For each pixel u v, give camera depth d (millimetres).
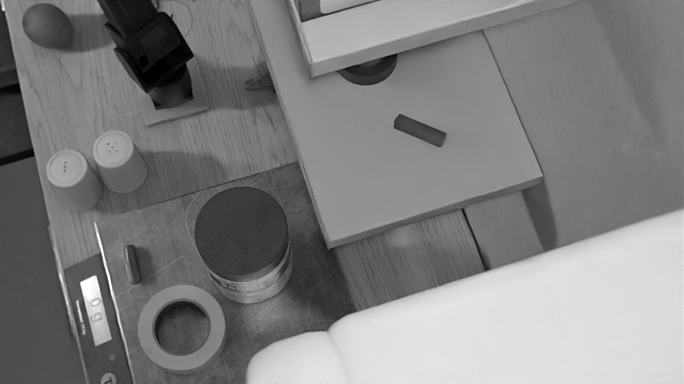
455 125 1049
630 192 817
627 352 443
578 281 455
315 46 706
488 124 1049
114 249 1371
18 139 2458
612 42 764
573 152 924
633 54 733
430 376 441
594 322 448
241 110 1495
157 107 1481
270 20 1097
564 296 453
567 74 880
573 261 459
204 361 1289
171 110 1487
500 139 1042
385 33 709
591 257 459
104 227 1383
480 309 451
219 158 1468
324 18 714
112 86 1513
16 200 2403
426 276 1399
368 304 1387
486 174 1029
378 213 1015
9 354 2268
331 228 1010
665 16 665
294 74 1073
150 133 1484
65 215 1440
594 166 881
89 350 1344
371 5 718
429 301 454
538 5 725
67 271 1386
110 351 1333
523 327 448
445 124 1049
